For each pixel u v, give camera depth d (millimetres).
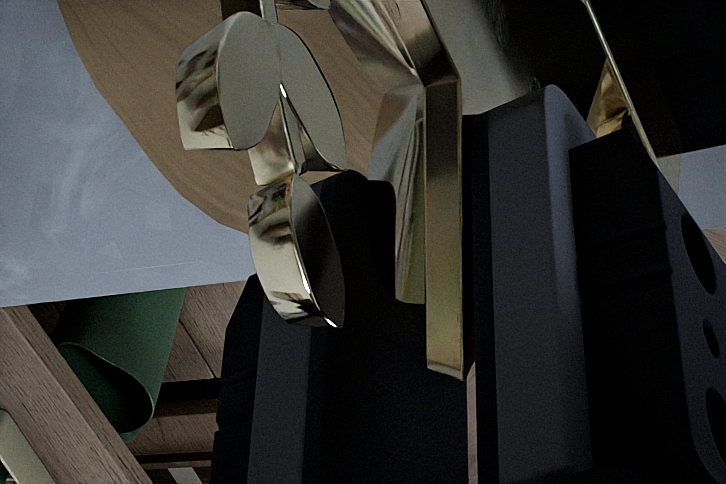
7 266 343
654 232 112
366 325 124
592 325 109
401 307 131
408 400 126
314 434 113
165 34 276
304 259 96
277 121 97
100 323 1400
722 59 180
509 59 135
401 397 125
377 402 122
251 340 129
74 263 338
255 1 97
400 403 125
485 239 115
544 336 106
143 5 274
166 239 327
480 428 104
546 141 117
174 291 1474
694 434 100
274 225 96
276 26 98
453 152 121
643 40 180
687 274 112
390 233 125
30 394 1128
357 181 132
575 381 105
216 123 90
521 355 106
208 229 322
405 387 127
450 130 122
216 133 90
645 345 106
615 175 117
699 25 177
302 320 99
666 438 100
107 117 304
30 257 340
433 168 122
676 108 186
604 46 165
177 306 1477
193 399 1929
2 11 289
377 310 127
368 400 120
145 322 1422
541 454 100
